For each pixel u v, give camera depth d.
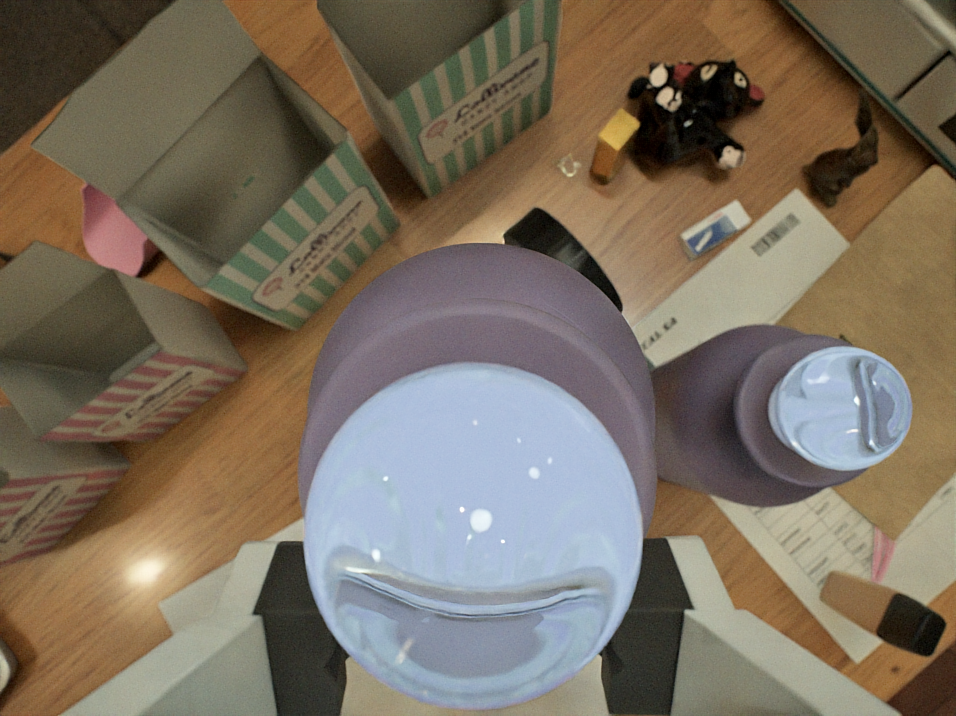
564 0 0.533
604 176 0.510
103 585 0.524
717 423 0.310
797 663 0.085
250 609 0.094
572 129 0.526
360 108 0.537
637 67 0.526
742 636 0.089
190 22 0.328
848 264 0.504
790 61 0.519
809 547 0.494
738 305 0.509
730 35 0.523
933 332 0.498
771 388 0.277
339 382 0.114
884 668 0.485
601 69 0.528
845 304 0.502
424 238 0.527
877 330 0.500
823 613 0.490
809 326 0.503
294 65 0.543
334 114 0.538
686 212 0.516
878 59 0.474
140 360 0.532
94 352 0.487
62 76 1.547
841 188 0.491
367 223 0.474
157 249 0.525
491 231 0.524
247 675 0.093
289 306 0.479
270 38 0.546
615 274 0.516
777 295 0.507
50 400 0.445
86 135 0.333
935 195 0.493
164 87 0.347
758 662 0.085
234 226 0.495
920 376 0.496
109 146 0.349
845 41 0.486
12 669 0.515
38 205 0.549
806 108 0.516
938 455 0.491
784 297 0.507
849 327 0.501
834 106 0.515
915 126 0.491
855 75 0.501
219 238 0.491
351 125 0.537
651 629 0.095
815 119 0.515
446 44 0.499
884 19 0.447
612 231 0.519
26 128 1.543
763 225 0.512
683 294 0.512
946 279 0.500
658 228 0.517
